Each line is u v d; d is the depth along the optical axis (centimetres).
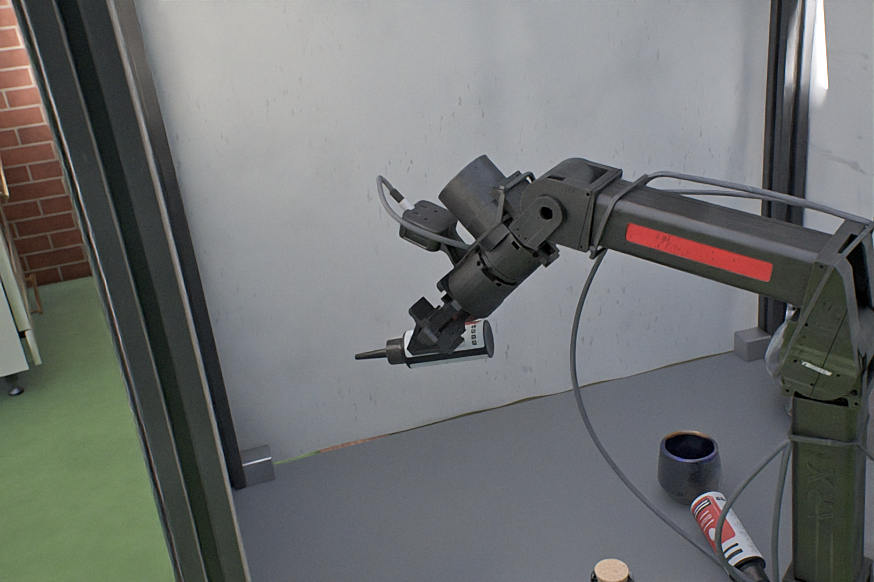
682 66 136.1
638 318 149.4
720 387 147.4
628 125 136.9
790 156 141.8
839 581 89.3
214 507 65.4
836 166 136.5
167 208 120.8
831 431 83.6
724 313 153.5
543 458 135.9
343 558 122.1
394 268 135.6
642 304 148.7
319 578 119.4
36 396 348.4
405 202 100.6
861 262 83.4
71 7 52.9
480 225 94.3
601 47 131.7
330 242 131.9
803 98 137.8
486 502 128.7
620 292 146.7
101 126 55.5
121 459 306.4
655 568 115.0
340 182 129.0
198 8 116.5
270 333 134.3
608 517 123.7
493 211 93.6
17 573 264.5
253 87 121.8
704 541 118.3
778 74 136.8
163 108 119.9
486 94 130.0
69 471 304.0
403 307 138.3
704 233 82.4
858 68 128.5
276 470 140.3
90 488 294.6
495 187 90.4
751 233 81.2
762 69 139.5
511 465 135.3
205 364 129.8
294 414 140.2
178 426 63.5
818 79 136.2
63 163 55.2
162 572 257.3
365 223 132.1
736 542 111.0
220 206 125.9
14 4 51.5
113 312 58.8
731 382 148.4
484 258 96.2
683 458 127.8
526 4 126.8
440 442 142.0
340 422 143.1
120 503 286.1
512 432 142.3
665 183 142.2
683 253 84.3
